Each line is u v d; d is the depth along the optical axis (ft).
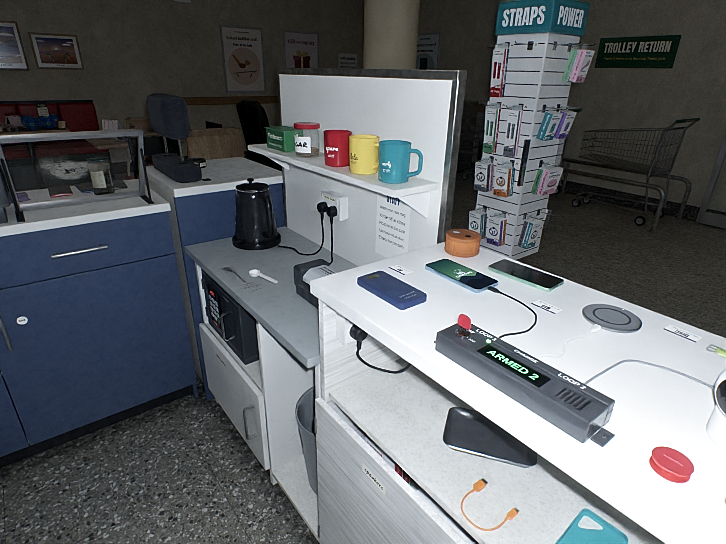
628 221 14.952
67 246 4.752
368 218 4.584
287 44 22.754
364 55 12.293
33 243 4.555
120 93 19.048
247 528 4.644
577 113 16.792
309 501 4.701
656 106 15.256
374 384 3.474
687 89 14.462
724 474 1.582
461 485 2.637
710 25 13.633
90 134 4.466
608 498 1.566
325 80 4.605
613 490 1.543
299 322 3.801
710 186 14.360
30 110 17.100
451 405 3.273
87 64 18.017
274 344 4.445
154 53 19.324
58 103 17.712
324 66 24.476
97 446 5.601
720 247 12.812
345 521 3.482
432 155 3.678
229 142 13.461
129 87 19.177
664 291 10.066
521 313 2.624
